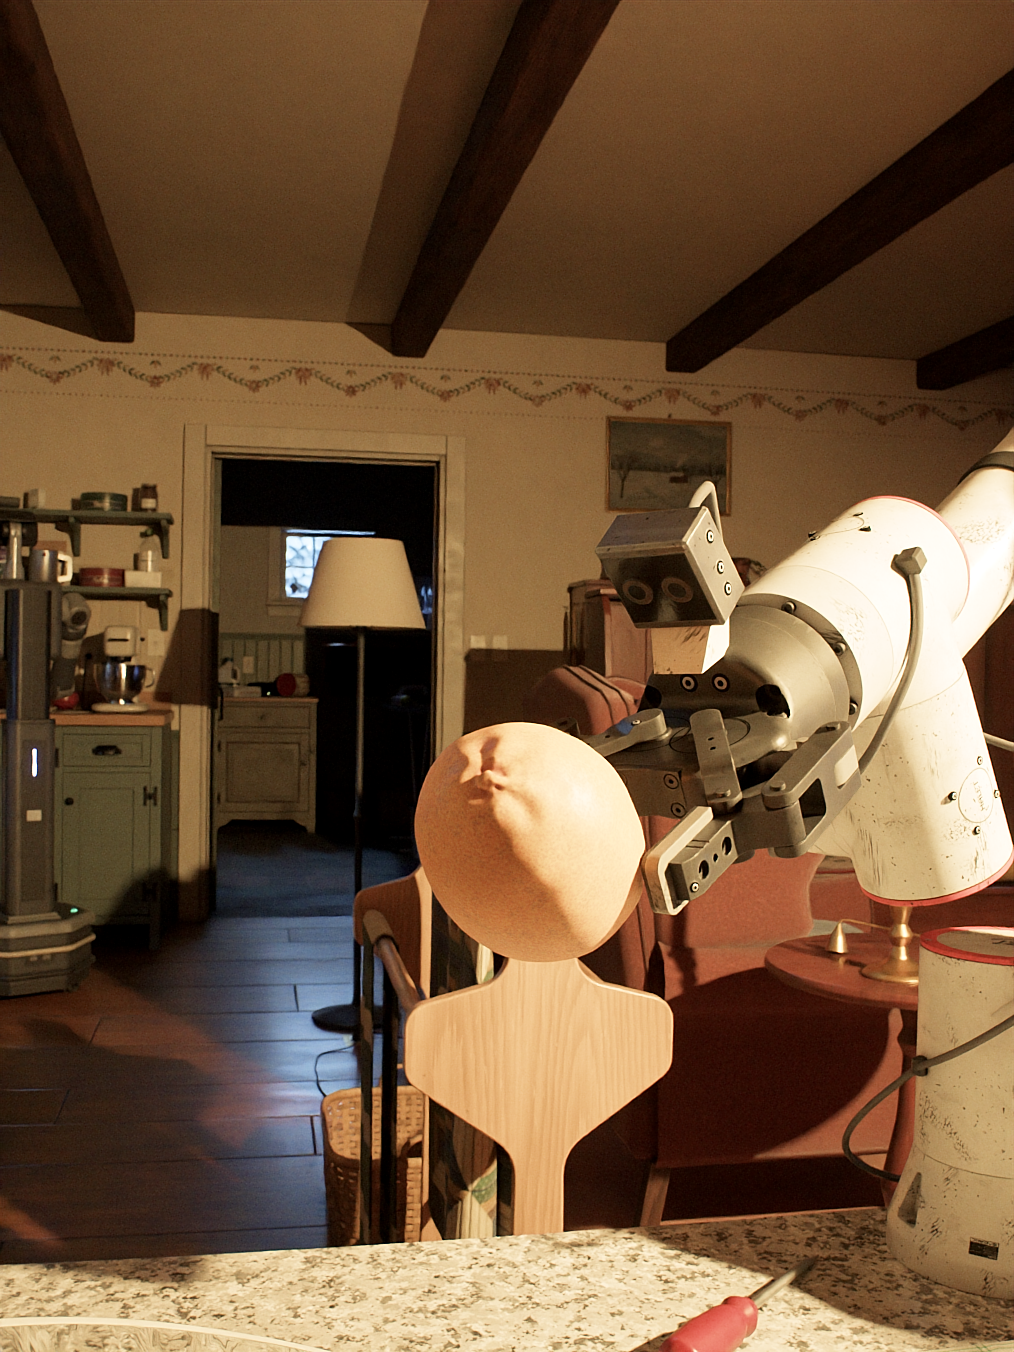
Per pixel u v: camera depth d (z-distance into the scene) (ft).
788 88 11.121
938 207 12.665
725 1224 3.048
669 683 1.782
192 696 18.661
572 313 18.419
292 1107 10.796
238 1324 2.535
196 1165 9.470
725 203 13.946
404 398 19.232
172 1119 10.438
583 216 14.439
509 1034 4.866
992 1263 2.679
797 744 1.575
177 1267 2.776
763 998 7.300
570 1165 9.555
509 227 14.843
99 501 17.749
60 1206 8.661
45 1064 11.790
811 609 1.818
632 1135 7.455
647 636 14.745
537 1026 4.885
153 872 16.731
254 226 14.902
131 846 16.700
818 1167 9.549
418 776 31.537
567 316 18.576
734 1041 7.408
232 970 15.700
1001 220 14.227
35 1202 8.712
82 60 10.744
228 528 30.669
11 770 13.989
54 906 14.977
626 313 18.368
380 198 13.970
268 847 26.695
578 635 19.227
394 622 13.062
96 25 10.138
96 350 18.435
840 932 6.404
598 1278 2.764
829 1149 7.477
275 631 30.891
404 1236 7.952
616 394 19.812
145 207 14.297
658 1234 2.990
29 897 14.083
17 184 13.581
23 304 18.176
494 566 19.499
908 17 9.827
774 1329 2.545
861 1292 2.703
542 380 19.605
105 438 18.471
